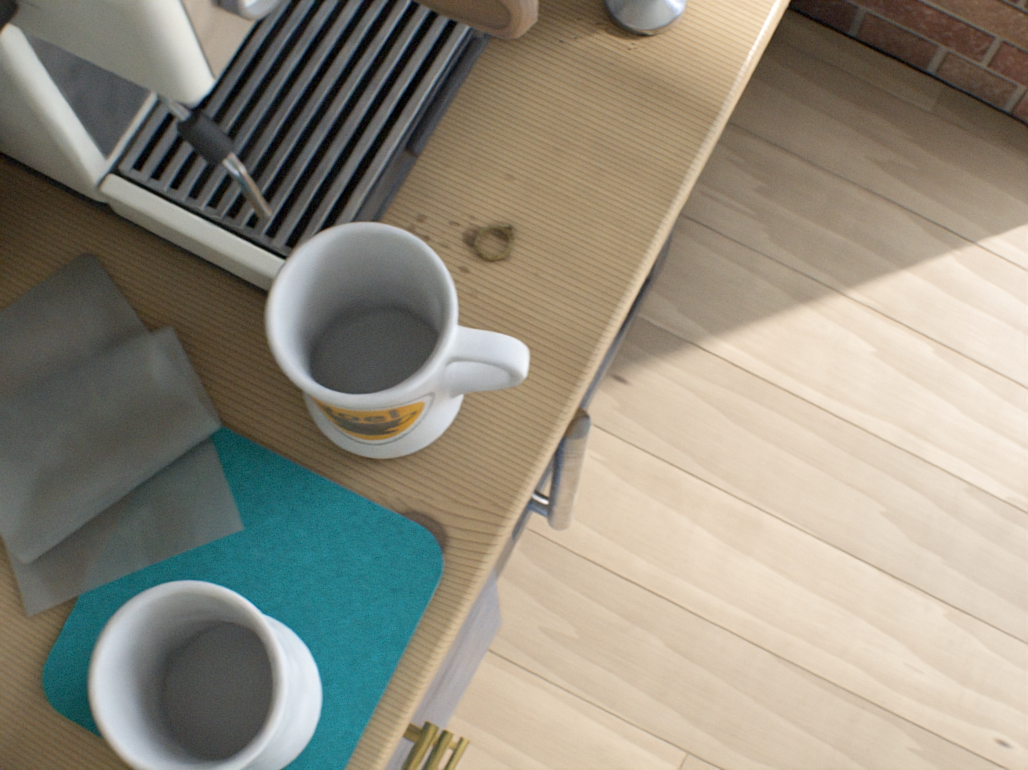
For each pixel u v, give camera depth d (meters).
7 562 0.714
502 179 0.775
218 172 0.718
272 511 0.717
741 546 1.630
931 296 1.717
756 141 1.777
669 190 0.773
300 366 0.637
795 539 1.632
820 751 1.561
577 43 0.799
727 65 0.795
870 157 1.771
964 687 1.580
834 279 1.724
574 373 0.743
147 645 0.619
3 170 0.779
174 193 0.718
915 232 1.742
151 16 0.456
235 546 0.712
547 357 0.745
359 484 0.726
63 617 0.706
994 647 1.593
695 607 1.610
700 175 1.764
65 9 0.481
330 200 0.713
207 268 0.761
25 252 0.764
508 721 1.574
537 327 0.750
